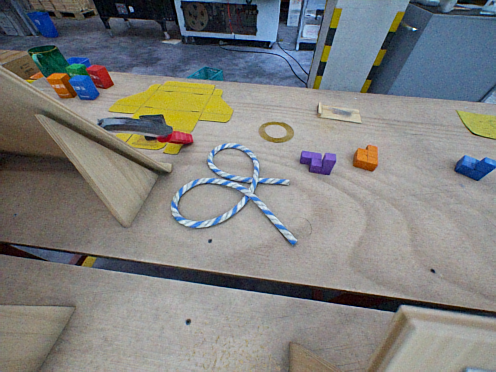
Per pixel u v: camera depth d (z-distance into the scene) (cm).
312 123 59.2
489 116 64.1
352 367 24.6
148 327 26.6
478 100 160.7
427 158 50.3
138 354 24.9
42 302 28.2
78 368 23.9
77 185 41.9
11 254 66.0
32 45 328.0
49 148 36.4
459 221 38.6
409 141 54.7
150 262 32.2
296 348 22.1
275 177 44.8
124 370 23.9
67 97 64.9
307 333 26.7
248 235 35.6
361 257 33.5
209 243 34.4
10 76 15.7
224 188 42.4
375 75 188.6
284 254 33.5
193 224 35.5
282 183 42.8
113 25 420.7
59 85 61.8
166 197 40.5
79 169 25.8
